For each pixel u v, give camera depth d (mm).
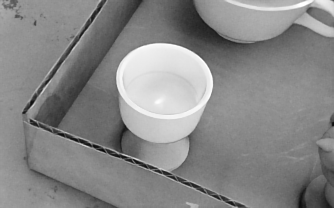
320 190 392
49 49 455
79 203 391
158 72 387
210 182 398
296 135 424
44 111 381
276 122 428
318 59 463
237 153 412
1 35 458
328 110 438
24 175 398
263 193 398
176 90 393
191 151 410
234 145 415
